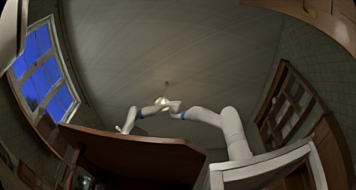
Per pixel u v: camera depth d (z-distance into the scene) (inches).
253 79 83.87
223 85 88.82
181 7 57.88
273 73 74.02
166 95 96.34
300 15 12.86
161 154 18.59
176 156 18.81
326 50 22.59
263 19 55.92
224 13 58.14
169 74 84.89
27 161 20.51
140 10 58.41
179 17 61.52
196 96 96.07
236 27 62.38
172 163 20.81
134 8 57.36
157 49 73.86
